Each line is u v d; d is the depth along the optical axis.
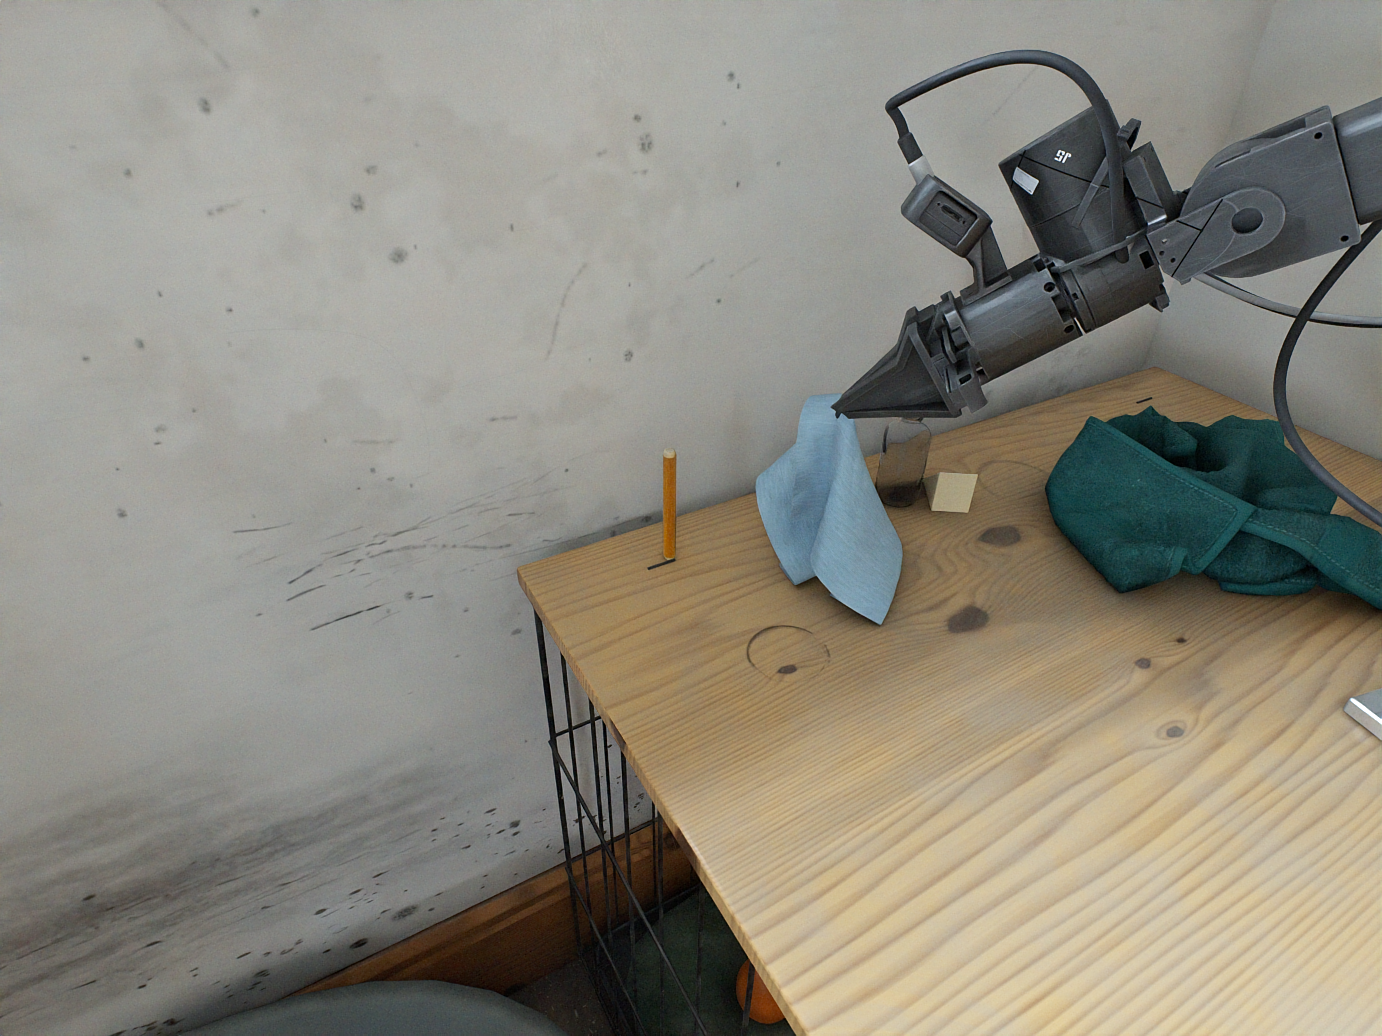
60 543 0.486
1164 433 0.727
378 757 0.701
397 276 0.505
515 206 0.519
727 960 0.943
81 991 0.670
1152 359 0.985
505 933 0.902
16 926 0.607
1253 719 0.524
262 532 0.546
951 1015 0.376
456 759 0.751
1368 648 0.580
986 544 0.673
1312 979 0.392
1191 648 0.577
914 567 0.647
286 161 0.444
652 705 0.526
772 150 0.590
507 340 0.563
